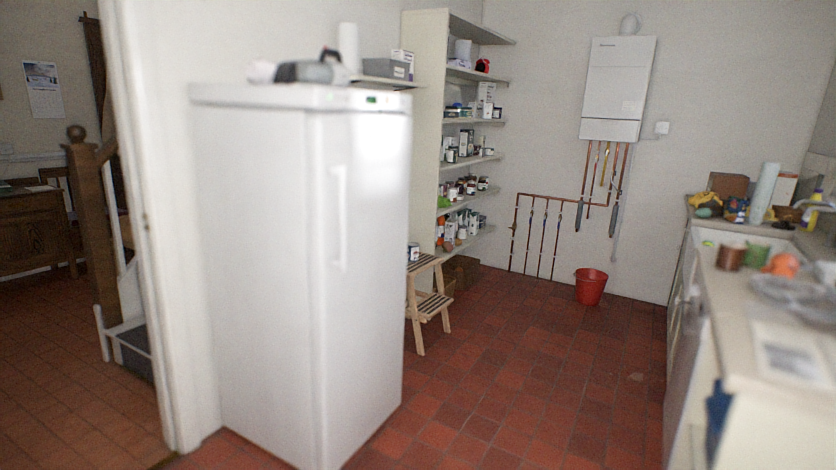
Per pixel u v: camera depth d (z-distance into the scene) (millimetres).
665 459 1643
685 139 3075
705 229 2348
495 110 3565
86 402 2046
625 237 3423
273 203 1409
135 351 2199
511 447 1895
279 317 1529
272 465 1744
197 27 1512
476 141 3857
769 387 899
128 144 1425
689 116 3033
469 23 2715
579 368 2506
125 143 1427
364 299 1619
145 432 1882
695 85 2975
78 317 2807
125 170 1488
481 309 3185
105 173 2183
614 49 2909
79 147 2028
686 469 1486
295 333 1506
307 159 1307
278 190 1384
